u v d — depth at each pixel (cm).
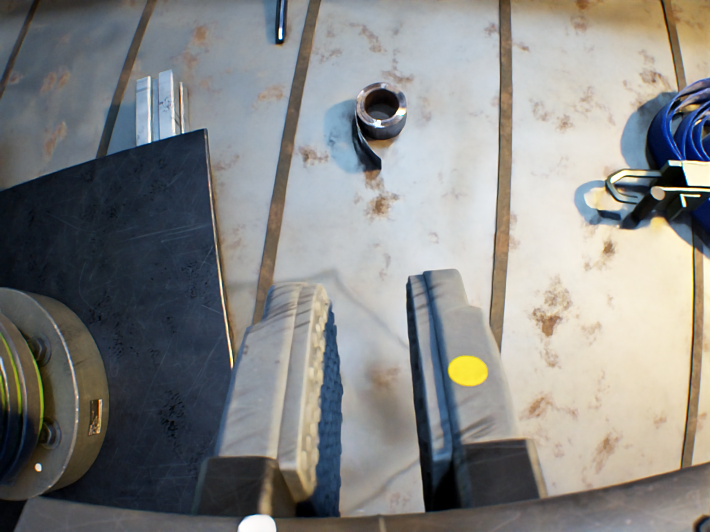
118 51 46.7
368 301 40.1
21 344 28.5
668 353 37.5
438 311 8.4
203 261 36.5
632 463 36.0
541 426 37.3
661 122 38.7
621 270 39.2
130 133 44.5
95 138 44.8
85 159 44.4
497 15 44.6
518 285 39.6
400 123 40.9
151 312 36.0
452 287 8.9
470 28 44.5
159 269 36.6
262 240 41.6
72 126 45.3
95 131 44.9
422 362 7.6
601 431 36.8
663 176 38.1
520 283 39.6
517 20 44.4
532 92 42.8
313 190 42.2
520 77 43.1
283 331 8.4
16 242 38.0
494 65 43.5
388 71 44.0
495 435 6.2
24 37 48.7
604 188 40.7
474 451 5.9
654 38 43.4
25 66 47.7
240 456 6.3
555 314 38.9
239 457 6.3
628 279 39.0
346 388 38.8
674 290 38.5
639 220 39.9
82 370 32.1
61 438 30.0
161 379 35.0
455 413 6.6
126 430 34.4
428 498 7.3
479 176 41.5
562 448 36.8
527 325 38.9
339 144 42.8
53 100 46.3
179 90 43.0
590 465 36.3
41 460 29.7
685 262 38.9
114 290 36.5
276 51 45.2
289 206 42.0
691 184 35.6
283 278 40.9
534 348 38.5
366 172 42.2
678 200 36.3
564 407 37.4
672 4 44.2
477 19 44.6
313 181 42.3
